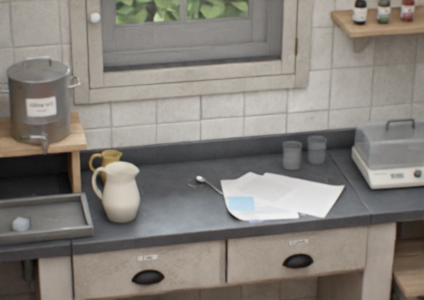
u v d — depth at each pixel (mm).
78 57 3665
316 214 3563
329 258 3625
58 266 3446
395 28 3651
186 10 3688
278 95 3895
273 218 3536
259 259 3570
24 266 3540
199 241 3479
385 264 3702
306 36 3804
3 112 3709
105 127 3808
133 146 3845
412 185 3727
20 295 4013
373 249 3666
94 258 3442
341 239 3604
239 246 3534
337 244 3609
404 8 3679
